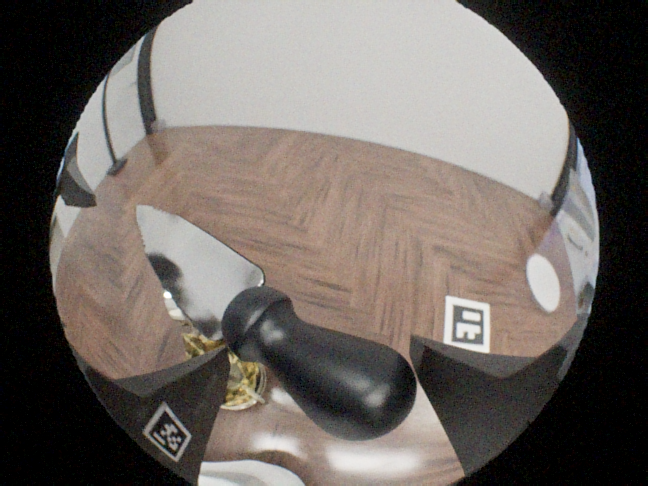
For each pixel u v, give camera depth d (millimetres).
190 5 207
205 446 55
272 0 274
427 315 275
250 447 173
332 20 313
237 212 364
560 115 225
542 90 221
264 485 97
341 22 314
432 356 75
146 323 244
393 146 506
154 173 432
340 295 290
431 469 147
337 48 365
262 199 383
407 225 363
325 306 280
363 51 359
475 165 472
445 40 281
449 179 450
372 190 408
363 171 440
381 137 498
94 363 175
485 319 269
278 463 163
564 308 263
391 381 72
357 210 377
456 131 430
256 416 198
